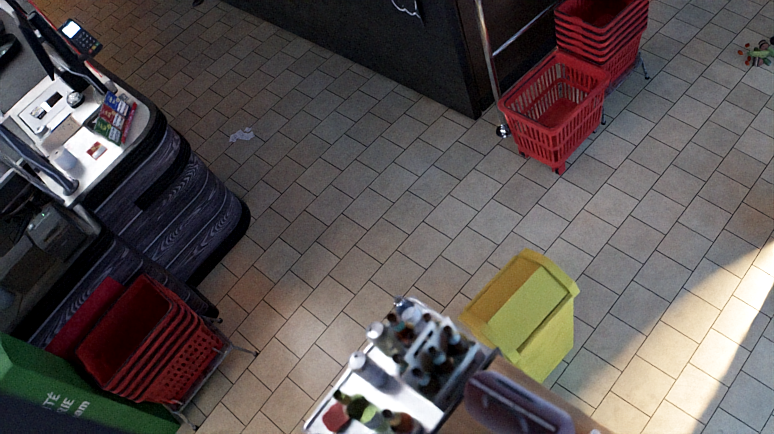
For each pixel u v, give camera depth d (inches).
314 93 121.15
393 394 63.04
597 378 94.36
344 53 123.75
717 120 116.14
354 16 106.56
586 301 99.70
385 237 105.10
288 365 95.19
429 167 111.47
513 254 103.37
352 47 118.89
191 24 135.17
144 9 140.16
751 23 129.39
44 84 82.89
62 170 73.95
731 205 107.59
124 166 75.12
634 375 94.55
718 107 117.65
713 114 116.81
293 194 109.63
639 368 95.01
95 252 69.55
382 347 60.61
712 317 98.54
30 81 83.73
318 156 113.43
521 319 73.69
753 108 117.72
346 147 114.17
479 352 62.09
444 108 117.87
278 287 101.22
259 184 110.96
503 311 72.76
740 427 91.14
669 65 122.74
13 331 62.97
